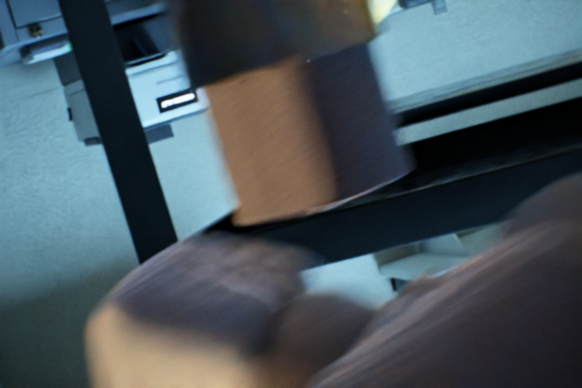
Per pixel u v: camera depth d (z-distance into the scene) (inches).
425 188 59.21
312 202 9.08
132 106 61.84
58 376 110.05
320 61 9.05
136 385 4.70
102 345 4.78
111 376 4.78
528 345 2.95
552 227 3.35
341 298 4.58
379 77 9.48
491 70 120.45
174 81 96.76
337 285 116.50
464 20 119.76
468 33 119.86
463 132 80.29
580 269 3.06
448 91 75.70
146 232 62.64
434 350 2.97
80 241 110.58
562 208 3.37
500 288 3.07
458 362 2.94
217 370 4.51
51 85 109.98
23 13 85.13
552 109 78.72
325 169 9.03
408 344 3.03
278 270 4.73
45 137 109.84
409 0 103.21
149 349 4.60
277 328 4.55
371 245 60.11
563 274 3.05
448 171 76.60
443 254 113.86
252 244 61.56
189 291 4.64
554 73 68.98
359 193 9.12
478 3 120.13
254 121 9.17
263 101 9.10
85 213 110.69
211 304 4.58
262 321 4.53
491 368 2.92
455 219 58.94
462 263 3.26
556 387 2.91
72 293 110.39
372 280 117.36
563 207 3.37
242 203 9.44
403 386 2.92
